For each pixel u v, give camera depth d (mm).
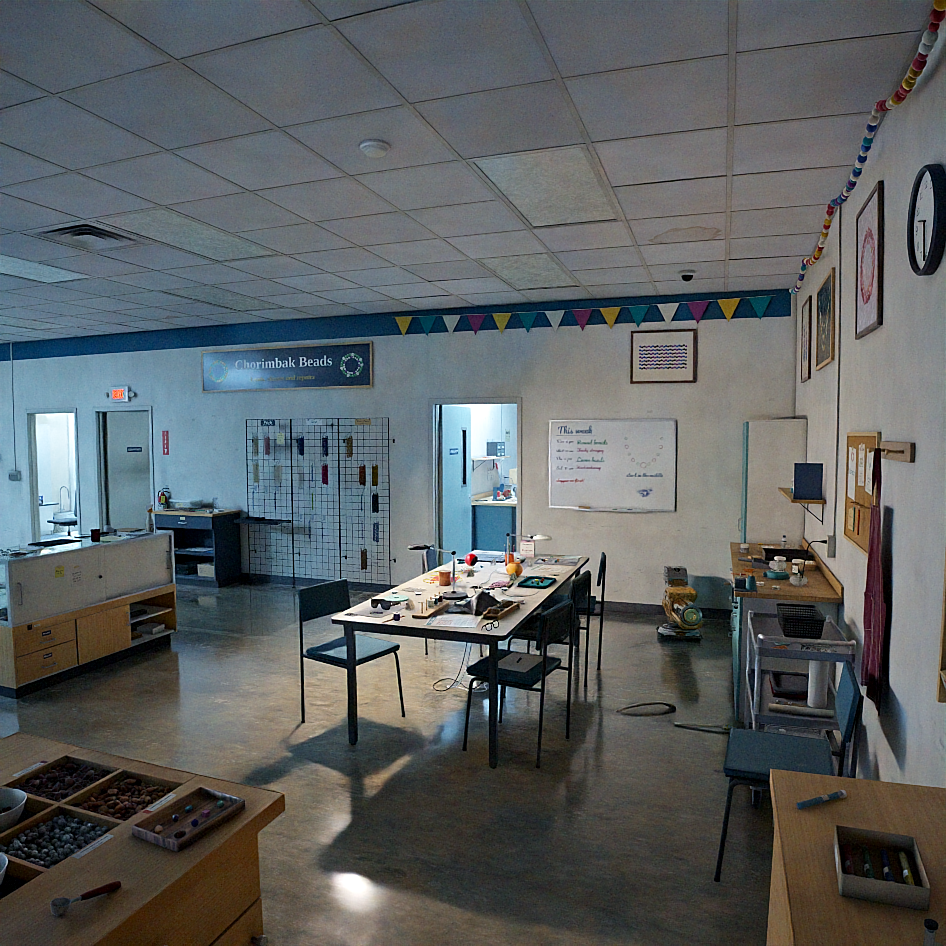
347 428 7722
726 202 3868
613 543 6829
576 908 2508
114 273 5508
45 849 1377
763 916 2434
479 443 9099
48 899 1204
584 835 2991
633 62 2391
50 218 4047
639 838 2960
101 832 1450
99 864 1318
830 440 4191
